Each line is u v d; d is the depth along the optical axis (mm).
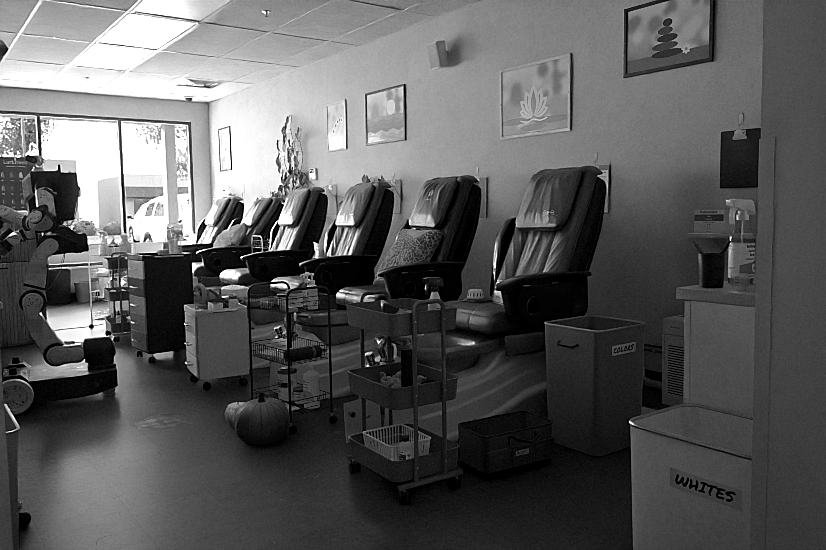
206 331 4423
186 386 4582
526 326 3593
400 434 3127
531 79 5051
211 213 8432
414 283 4436
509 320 3582
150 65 7620
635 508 1703
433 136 6019
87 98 9292
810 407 1036
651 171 4305
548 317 3622
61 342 4283
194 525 2532
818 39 997
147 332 5583
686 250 4145
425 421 3347
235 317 4508
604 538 2383
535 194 4108
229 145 9659
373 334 4452
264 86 8668
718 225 3807
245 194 9338
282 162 8391
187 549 2351
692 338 1873
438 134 5962
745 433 1737
